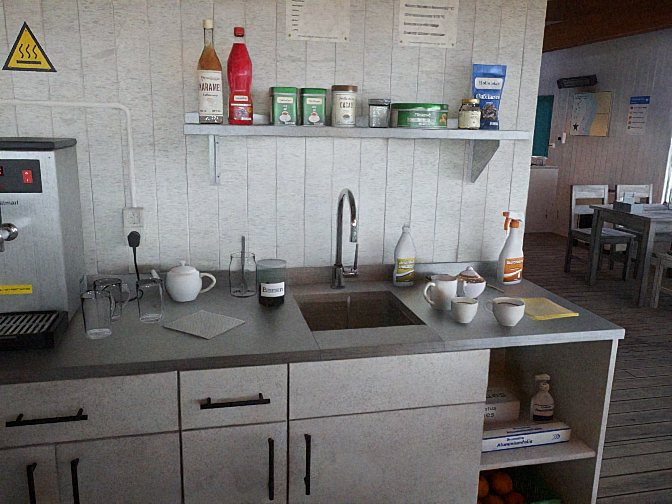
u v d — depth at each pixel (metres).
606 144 6.921
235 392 1.419
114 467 1.392
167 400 1.384
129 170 1.802
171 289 1.768
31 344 1.368
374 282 2.055
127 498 1.418
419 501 1.617
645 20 3.833
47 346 1.392
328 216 1.994
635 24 3.921
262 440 1.465
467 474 1.633
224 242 1.933
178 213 1.878
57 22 1.679
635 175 6.474
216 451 1.443
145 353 1.393
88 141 1.769
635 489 2.369
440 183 2.061
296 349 1.438
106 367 1.331
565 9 4.709
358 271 2.046
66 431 1.346
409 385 1.525
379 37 1.896
